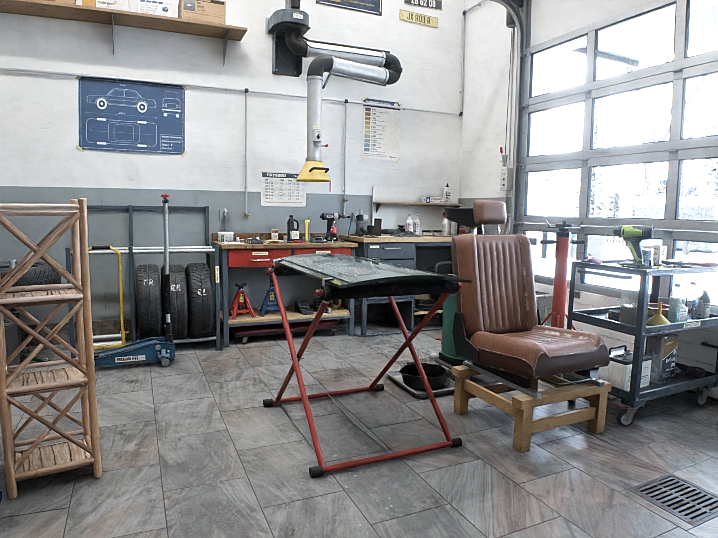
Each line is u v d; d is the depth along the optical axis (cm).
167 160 424.4
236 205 452.8
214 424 261.4
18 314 351.3
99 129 399.5
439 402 299.0
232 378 334.5
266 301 435.1
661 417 276.6
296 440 245.6
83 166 398.2
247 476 210.7
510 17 441.2
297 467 219.2
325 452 233.8
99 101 397.0
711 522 177.4
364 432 251.4
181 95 422.5
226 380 330.2
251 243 410.4
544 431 259.2
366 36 485.6
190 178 433.8
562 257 346.9
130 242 415.4
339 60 430.3
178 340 395.9
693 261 300.5
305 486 203.8
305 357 387.0
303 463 222.9
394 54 500.0
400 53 502.6
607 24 360.8
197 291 385.5
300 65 455.7
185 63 421.2
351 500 194.4
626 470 217.8
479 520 181.8
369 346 422.3
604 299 373.8
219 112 437.5
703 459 226.4
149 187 420.9
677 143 316.1
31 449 188.3
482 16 500.9
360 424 266.0
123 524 173.7
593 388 249.7
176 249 388.5
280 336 450.0
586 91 378.1
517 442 236.3
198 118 430.8
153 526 173.5
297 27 428.0
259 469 216.5
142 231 422.5
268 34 447.0
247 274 463.9
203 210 441.4
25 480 198.6
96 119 397.7
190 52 421.8
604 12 368.0
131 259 366.6
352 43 480.6
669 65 318.0
